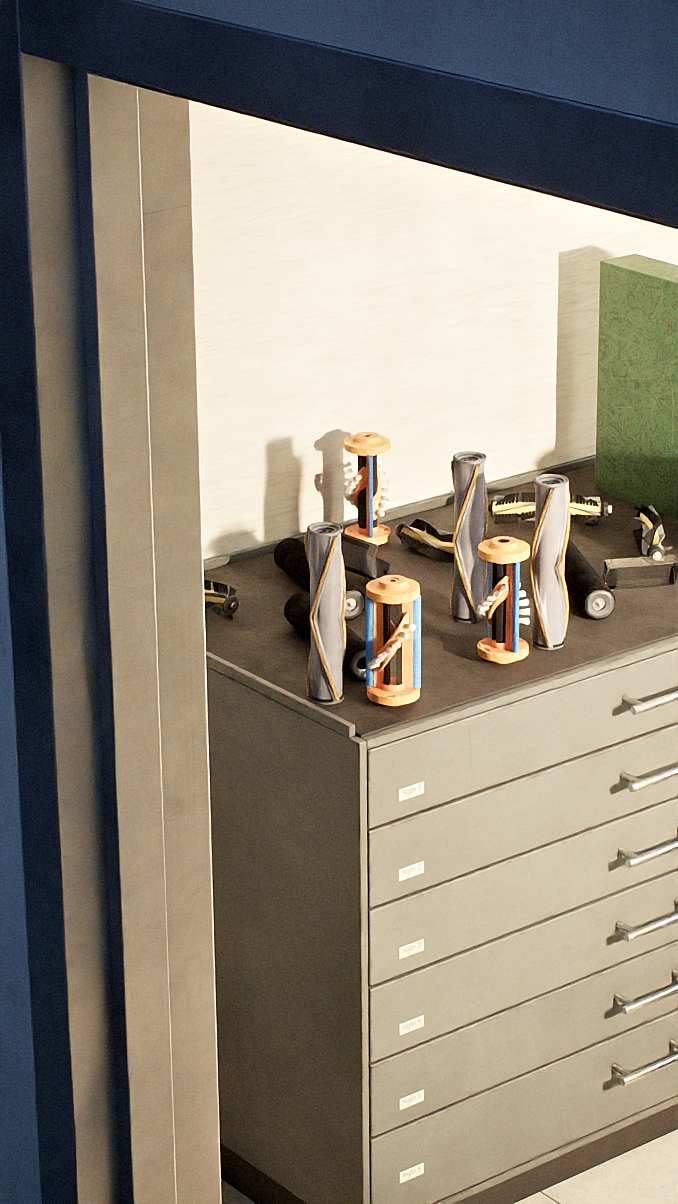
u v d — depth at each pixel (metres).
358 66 1.219
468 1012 3.915
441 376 4.413
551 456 4.602
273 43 1.261
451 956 3.871
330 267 4.223
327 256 4.214
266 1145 4.057
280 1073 3.984
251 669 3.868
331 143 4.160
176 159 1.499
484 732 3.782
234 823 3.927
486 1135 4.007
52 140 1.450
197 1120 1.701
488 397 4.484
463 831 3.810
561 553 3.872
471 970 3.895
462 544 3.973
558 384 4.567
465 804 3.798
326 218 4.193
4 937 1.655
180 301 1.526
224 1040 4.081
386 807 3.712
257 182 4.100
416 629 3.723
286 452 4.271
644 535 4.235
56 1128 1.659
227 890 3.981
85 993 1.621
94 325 1.485
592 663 3.885
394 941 3.790
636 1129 4.249
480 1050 3.951
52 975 1.620
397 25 1.192
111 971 1.628
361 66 1.217
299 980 3.891
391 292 4.306
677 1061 4.144
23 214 1.456
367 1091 3.839
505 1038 3.974
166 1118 1.669
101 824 1.594
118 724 1.566
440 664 3.877
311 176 4.155
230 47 1.286
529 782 3.860
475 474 3.929
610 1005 4.088
